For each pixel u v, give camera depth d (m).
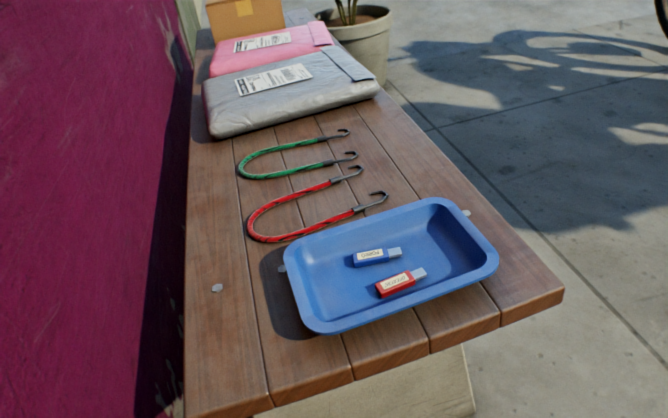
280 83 0.928
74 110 0.561
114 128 0.709
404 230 0.579
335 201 0.660
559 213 1.257
